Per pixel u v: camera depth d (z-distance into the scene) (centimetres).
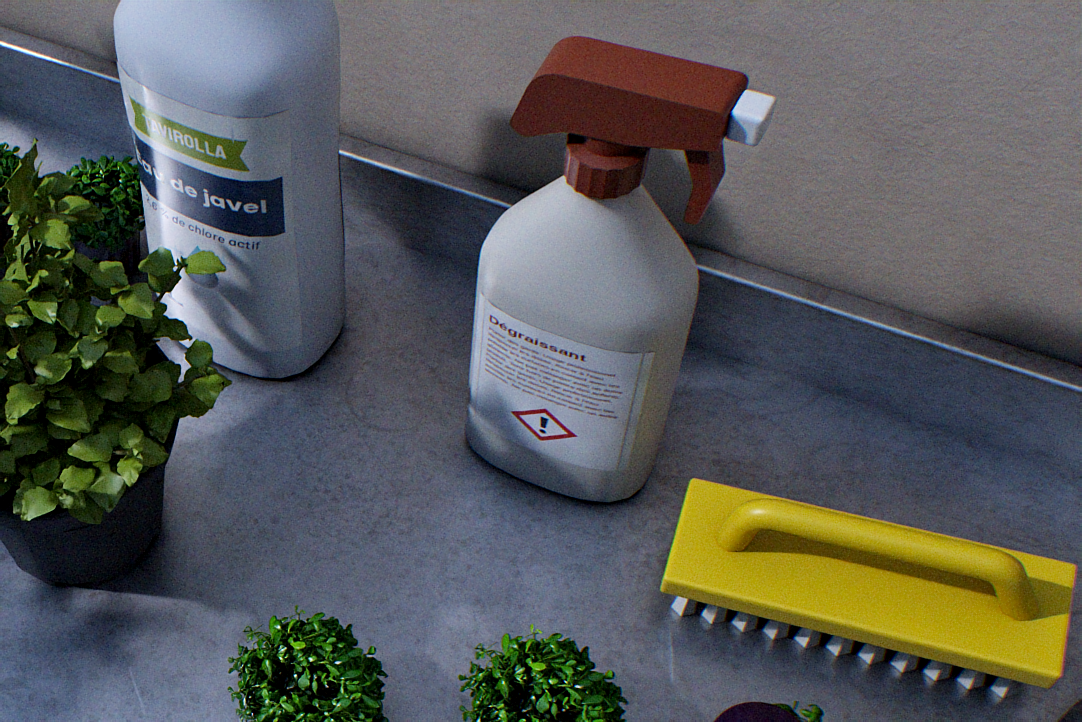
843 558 76.6
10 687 84.8
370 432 89.4
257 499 88.4
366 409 90.3
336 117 79.6
